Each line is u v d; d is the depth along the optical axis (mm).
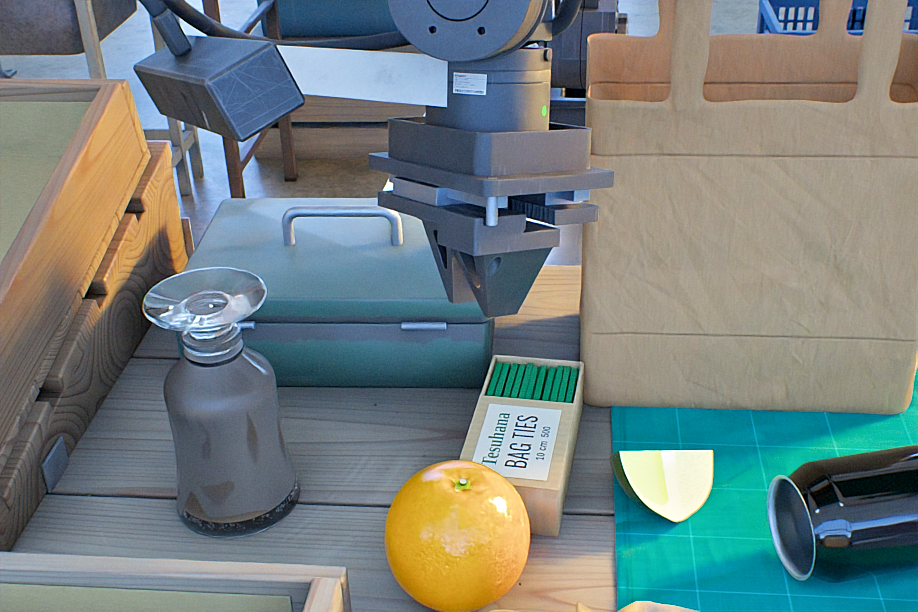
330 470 728
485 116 495
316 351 792
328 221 869
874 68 642
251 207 895
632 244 713
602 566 646
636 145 679
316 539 673
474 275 516
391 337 782
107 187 815
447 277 553
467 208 503
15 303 684
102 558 577
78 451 754
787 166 677
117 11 2387
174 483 722
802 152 671
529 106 501
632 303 734
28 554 582
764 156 675
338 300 770
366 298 769
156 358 853
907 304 715
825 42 763
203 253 830
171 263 930
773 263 710
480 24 433
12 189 859
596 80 792
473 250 482
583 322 750
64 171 759
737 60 774
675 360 753
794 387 755
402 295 768
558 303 900
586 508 689
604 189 694
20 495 682
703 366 754
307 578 561
